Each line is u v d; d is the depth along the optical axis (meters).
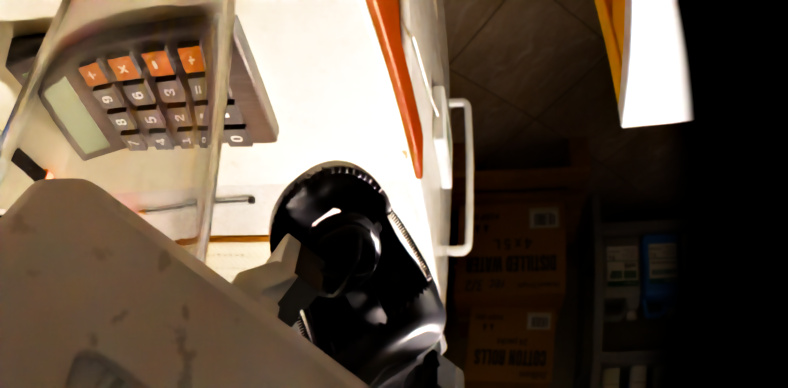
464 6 1.167
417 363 0.174
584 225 1.565
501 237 1.508
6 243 0.111
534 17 1.057
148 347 0.104
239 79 0.313
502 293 1.433
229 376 0.105
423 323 0.128
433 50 0.632
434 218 0.555
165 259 0.122
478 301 1.538
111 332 0.104
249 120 0.342
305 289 0.150
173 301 0.114
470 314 1.576
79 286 0.110
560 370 1.558
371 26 0.253
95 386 0.098
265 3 0.271
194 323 0.112
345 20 0.257
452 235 1.851
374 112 0.304
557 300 1.310
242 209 0.618
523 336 1.401
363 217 0.161
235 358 0.109
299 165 0.384
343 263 0.174
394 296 0.180
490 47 1.220
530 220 1.442
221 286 0.122
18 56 0.362
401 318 0.129
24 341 0.097
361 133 0.325
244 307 0.120
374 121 0.310
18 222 0.116
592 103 1.130
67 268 0.112
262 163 0.400
